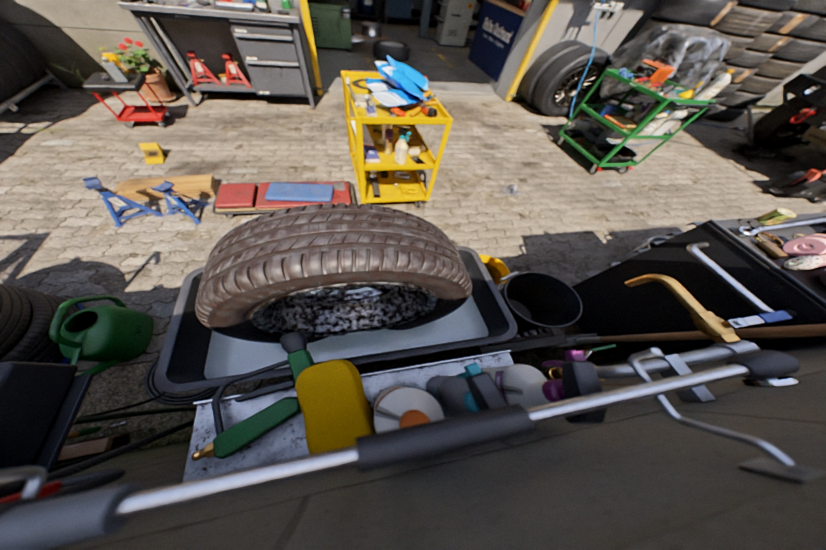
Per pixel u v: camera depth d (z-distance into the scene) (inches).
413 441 7.40
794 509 5.12
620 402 8.85
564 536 6.02
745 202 98.96
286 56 94.27
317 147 94.90
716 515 5.32
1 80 79.37
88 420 23.63
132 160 80.35
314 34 160.67
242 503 11.36
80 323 43.39
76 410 20.09
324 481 12.34
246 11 81.75
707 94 74.30
